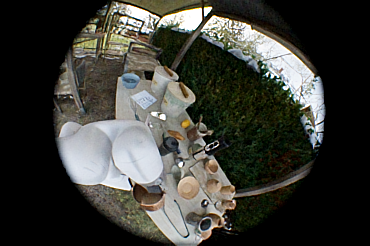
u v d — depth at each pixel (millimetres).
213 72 886
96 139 79
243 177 643
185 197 337
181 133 707
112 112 1067
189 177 445
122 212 320
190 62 1094
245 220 453
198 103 1054
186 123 731
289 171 298
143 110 633
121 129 126
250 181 587
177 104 628
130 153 80
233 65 743
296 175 174
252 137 627
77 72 407
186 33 1118
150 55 1388
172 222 200
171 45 1428
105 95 1125
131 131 107
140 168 85
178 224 199
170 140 424
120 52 1766
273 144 503
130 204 449
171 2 756
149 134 125
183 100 595
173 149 390
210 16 593
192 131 666
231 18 452
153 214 203
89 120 722
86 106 765
